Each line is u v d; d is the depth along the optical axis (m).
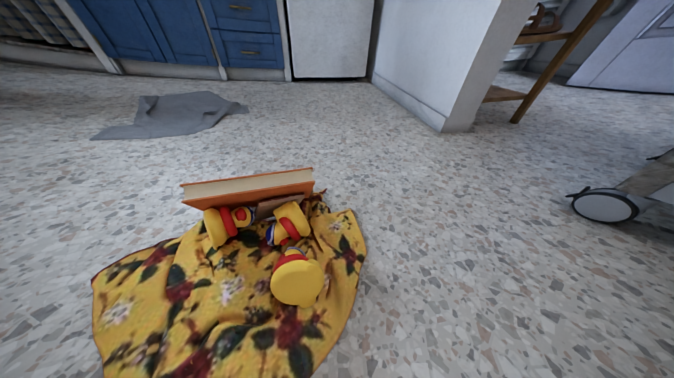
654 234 0.517
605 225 0.529
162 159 0.693
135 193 0.563
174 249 0.415
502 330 0.345
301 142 0.824
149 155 0.708
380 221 0.508
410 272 0.407
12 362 0.321
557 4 1.682
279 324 0.319
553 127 0.976
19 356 0.324
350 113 1.099
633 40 1.299
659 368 0.338
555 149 0.817
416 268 0.414
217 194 0.354
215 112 1.011
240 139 0.825
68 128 0.821
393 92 1.312
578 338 0.349
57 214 0.507
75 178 0.604
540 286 0.403
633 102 1.194
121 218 0.498
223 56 1.406
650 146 0.829
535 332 0.348
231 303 0.340
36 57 1.369
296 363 0.291
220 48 1.379
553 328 0.355
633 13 1.293
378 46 1.505
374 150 0.790
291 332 0.313
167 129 0.859
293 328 0.317
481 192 0.608
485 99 0.932
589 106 1.176
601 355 0.338
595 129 0.952
